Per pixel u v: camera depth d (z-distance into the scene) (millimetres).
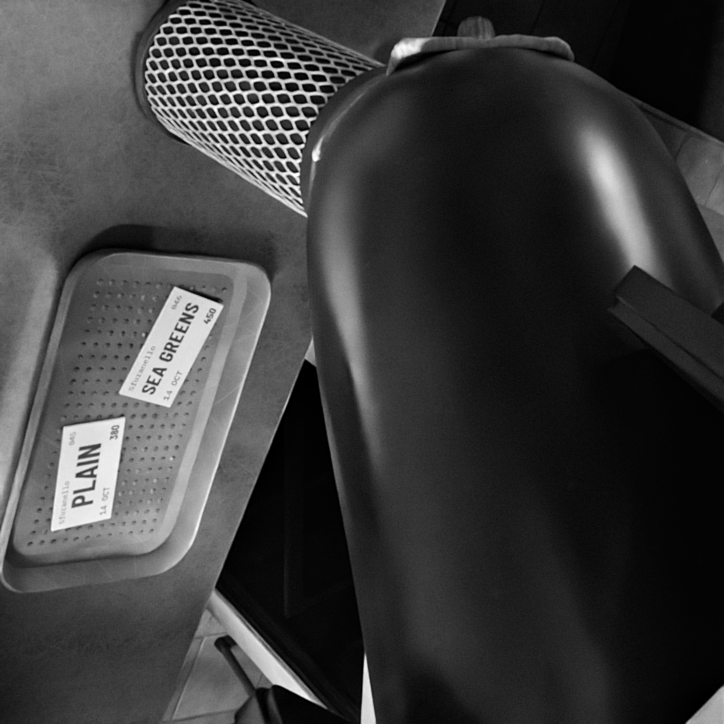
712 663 149
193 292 522
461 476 164
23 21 417
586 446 159
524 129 180
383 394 175
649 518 155
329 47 403
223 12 434
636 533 155
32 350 484
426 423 169
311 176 375
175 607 615
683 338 140
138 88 452
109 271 487
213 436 561
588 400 161
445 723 162
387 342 176
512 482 160
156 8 448
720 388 133
